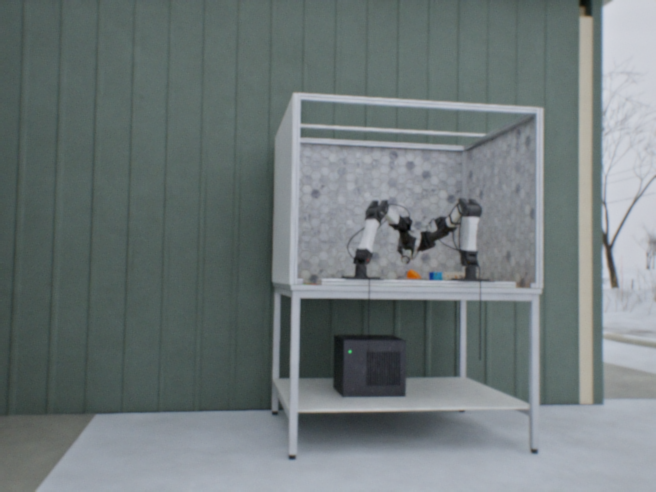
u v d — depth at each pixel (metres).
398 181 4.539
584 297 4.903
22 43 4.274
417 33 4.770
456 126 4.791
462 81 4.809
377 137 4.681
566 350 4.867
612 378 6.174
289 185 3.414
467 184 4.583
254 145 4.519
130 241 4.334
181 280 4.390
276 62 4.572
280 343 4.490
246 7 4.553
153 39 4.429
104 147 4.340
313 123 4.601
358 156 4.501
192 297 4.398
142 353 4.324
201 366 4.387
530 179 3.657
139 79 4.400
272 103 4.546
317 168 4.451
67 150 4.298
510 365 4.783
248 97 4.527
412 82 4.747
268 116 4.545
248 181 4.501
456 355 4.704
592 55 5.005
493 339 4.769
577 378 4.873
